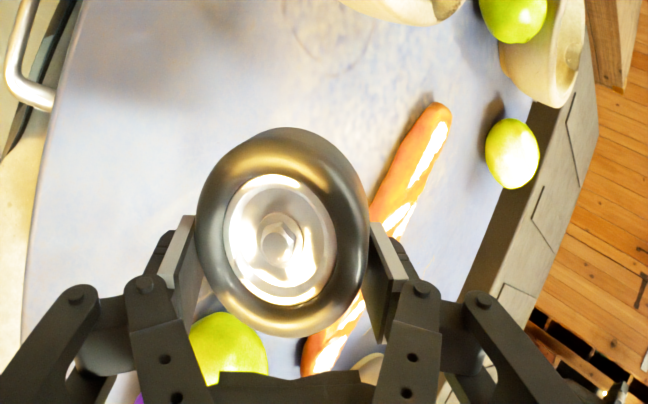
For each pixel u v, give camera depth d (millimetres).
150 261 105
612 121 1845
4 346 629
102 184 172
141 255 199
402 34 272
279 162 103
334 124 260
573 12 346
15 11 303
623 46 770
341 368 376
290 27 212
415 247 386
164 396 56
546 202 732
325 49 233
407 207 305
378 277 116
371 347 400
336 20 231
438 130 301
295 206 115
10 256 601
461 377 99
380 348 415
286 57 218
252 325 121
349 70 252
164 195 197
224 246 120
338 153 117
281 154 103
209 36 183
